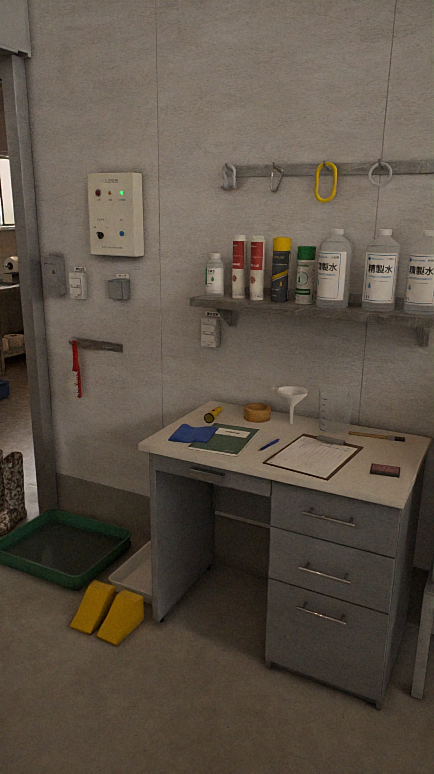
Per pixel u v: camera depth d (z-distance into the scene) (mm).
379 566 1876
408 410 2293
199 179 2447
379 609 1915
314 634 2056
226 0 2218
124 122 2539
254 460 2022
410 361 2242
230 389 2633
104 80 2532
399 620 2210
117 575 2685
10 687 2121
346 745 1907
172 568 2463
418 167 2058
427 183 2062
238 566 2833
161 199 2551
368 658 1981
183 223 2532
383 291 2048
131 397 2902
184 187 2487
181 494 2441
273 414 2478
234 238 2308
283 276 2240
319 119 2172
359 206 2184
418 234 2116
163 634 2387
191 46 2322
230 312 2515
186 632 2399
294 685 2140
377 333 2272
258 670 2207
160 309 2696
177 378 2749
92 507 3207
